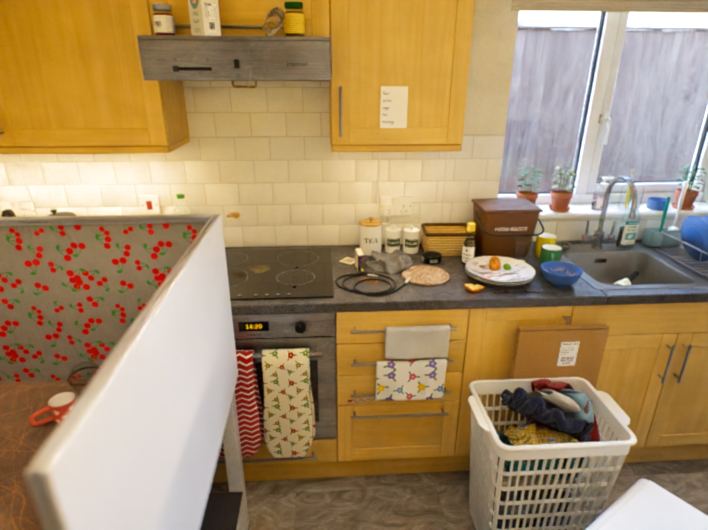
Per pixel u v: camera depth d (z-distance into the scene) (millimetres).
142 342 793
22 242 1428
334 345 1811
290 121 2058
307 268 2004
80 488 583
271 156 2109
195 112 2020
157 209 2156
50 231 1422
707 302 1849
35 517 1124
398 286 1856
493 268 1949
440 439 2028
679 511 1407
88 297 1510
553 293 1804
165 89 1748
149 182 2117
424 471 2171
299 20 1532
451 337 1832
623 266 2246
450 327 1777
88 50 1632
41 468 522
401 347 1780
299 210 2211
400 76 1730
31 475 519
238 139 2073
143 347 796
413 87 1747
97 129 1726
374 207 2229
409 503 2020
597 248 2235
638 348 1916
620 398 2008
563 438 1703
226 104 2015
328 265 2035
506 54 2019
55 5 1576
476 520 1879
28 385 1591
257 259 2096
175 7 1601
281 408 1804
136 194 2135
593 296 1784
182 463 996
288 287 1829
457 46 1700
